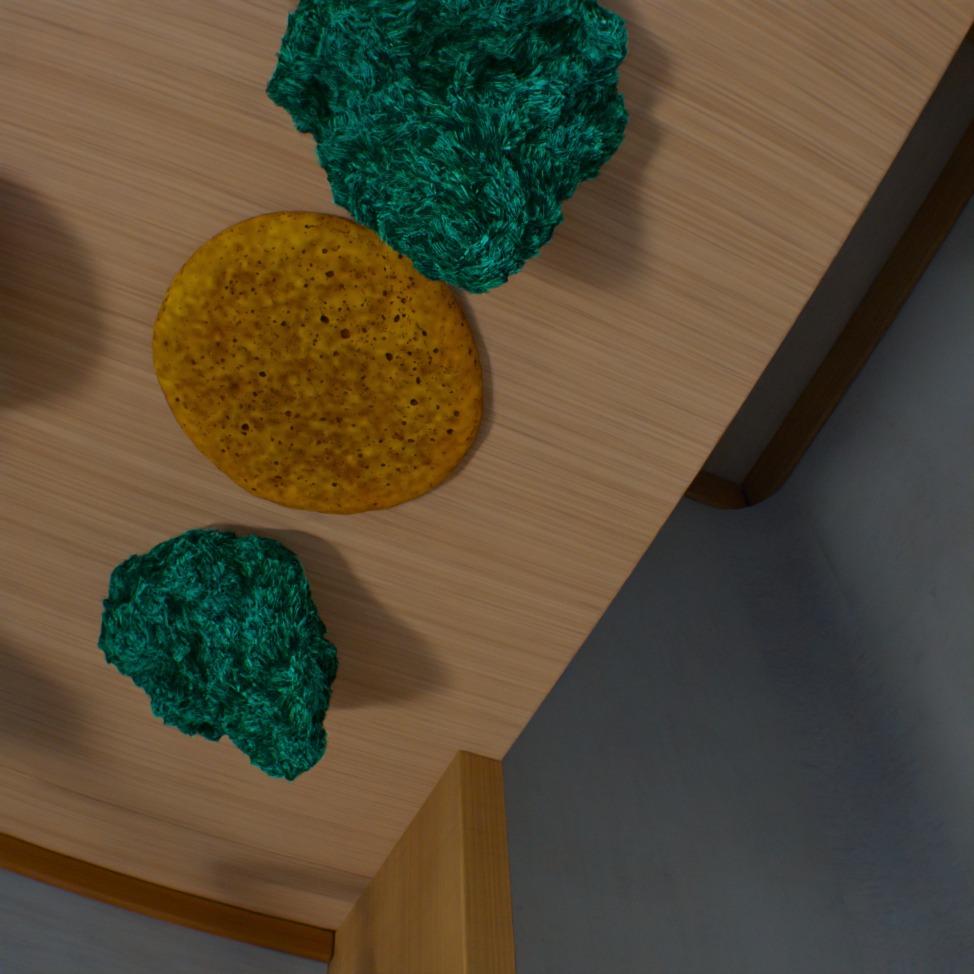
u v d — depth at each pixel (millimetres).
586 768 716
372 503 247
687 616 948
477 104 169
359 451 238
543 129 176
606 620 883
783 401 1174
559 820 661
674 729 798
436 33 170
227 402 229
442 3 165
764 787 785
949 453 887
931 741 780
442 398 232
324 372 226
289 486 243
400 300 217
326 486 243
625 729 772
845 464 1048
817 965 640
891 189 1030
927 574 863
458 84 169
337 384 228
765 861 712
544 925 581
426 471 243
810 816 779
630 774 731
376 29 168
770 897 681
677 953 603
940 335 955
